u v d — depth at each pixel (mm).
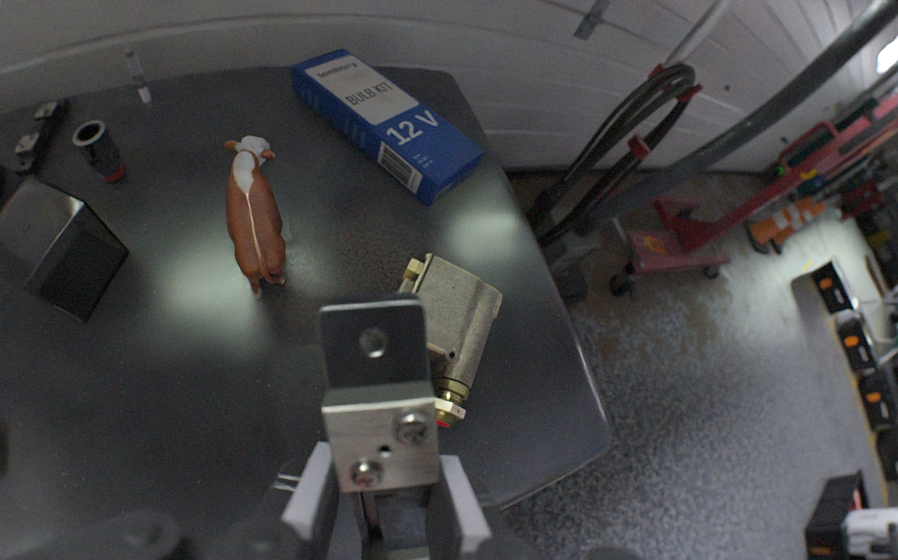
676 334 1129
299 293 277
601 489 795
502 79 767
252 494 201
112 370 200
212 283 256
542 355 320
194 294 247
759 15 686
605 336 1017
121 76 403
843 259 2894
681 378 1048
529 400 296
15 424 151
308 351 260
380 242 320
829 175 640
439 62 666
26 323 183
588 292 1072
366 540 85
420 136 342
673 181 683
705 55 837
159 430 197
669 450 908
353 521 215
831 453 1213
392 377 79
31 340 180
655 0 613
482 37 634
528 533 699
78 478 158
